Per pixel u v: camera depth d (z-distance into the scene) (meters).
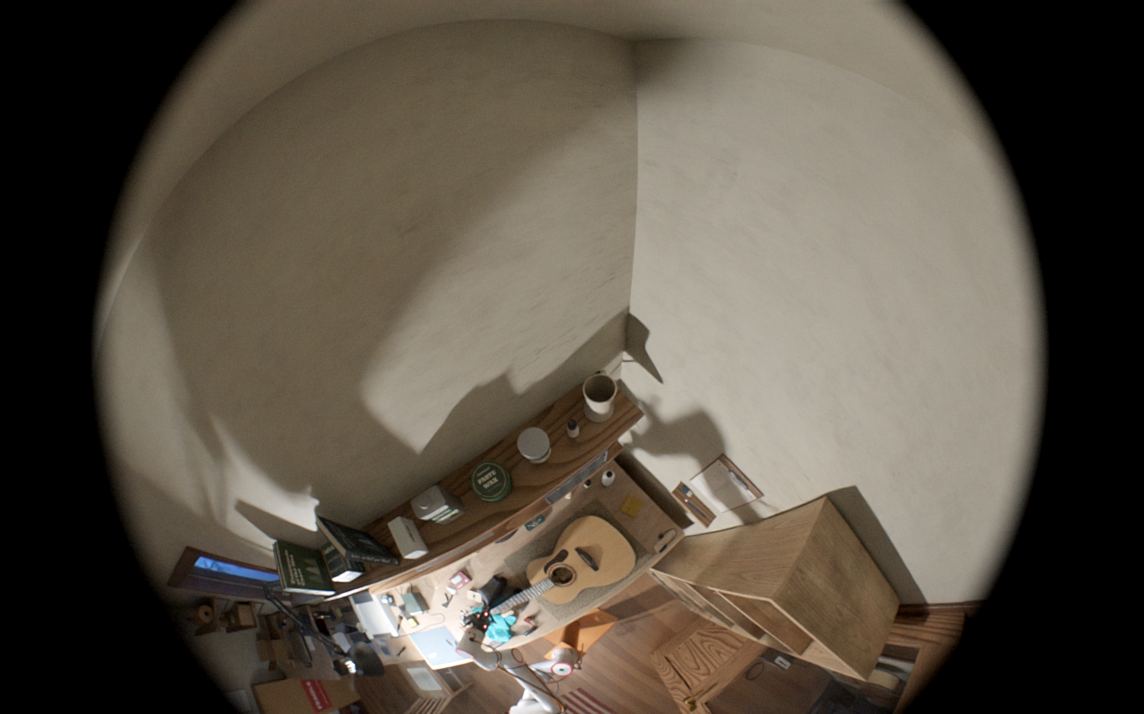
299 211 0.125
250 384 0.137
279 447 0.212
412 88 0.127
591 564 0.914
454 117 0.198
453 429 0.565
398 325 0.340
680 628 1.080
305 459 0.276
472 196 0.301
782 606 0.178
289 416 0.225
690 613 1.169
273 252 0.118
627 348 0.862
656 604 1.311
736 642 0.501
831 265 0.210
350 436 0.359
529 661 0.961
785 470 0.454
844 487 0.258
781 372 0.397
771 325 0.380
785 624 0.233
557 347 0.640
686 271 0.506
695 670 0.463
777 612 0.293
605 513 1.162
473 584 0.908
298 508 0.274
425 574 0.668
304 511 0.294
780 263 0.304
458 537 0.539
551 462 0.677
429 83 0.136
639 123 0.350
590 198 0.428
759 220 0.297
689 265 0.490
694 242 0.446
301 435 0.257
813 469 0.359
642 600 1.362
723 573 0.491
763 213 0.282
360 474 0.418
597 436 0.714
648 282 0.624
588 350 0.739
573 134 0.315
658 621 1.185
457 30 0.084
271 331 0.158
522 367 0.600
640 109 0.321
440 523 0.536
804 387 0.350
